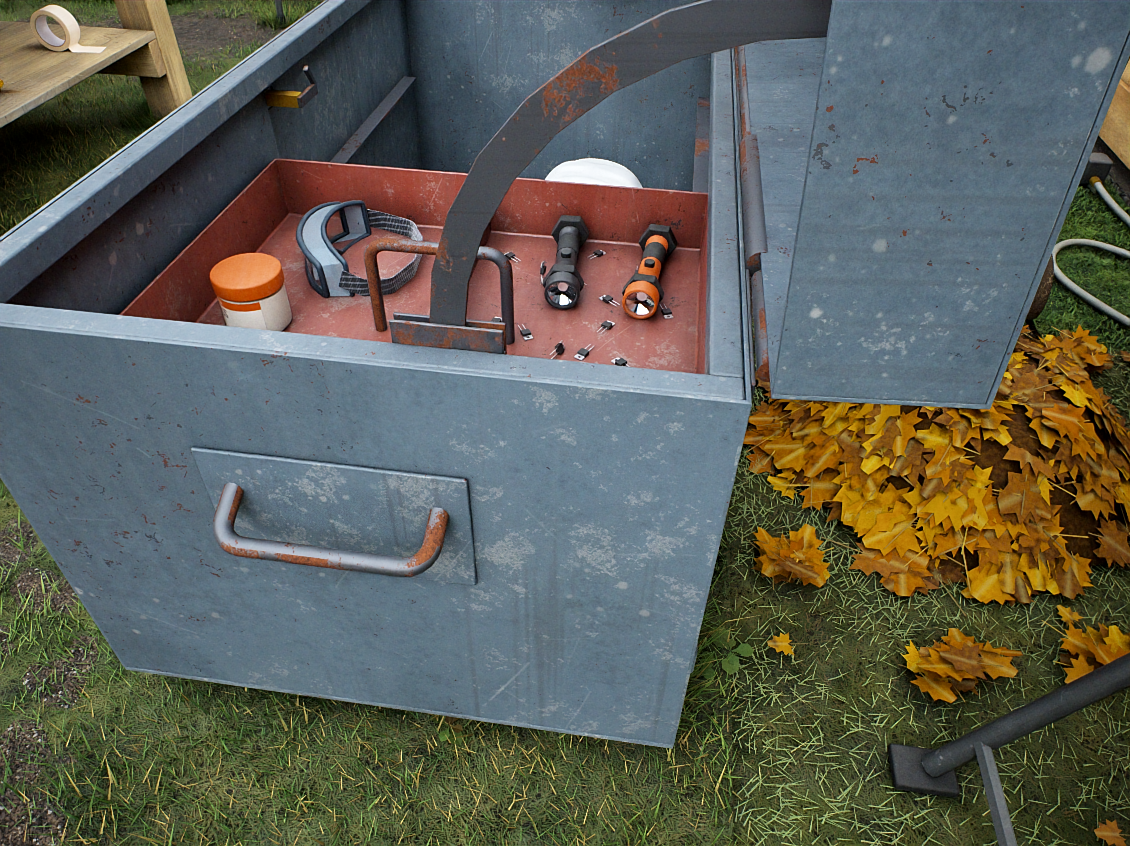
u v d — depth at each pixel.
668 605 0.671
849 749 0.935
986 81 0.364
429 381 0.543
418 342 0.557
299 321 0.932
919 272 0.431
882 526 1.148
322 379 0.555
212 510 0.672
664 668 0.735
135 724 0.928
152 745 0.910
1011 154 0.384
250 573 0.727
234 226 0.987
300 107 1.057
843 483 1.191
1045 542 1.105
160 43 2.112
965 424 1.134
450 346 0.556
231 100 0.926
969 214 0.406
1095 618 1.076
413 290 0.986
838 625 1.060
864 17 0.354
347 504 0.636
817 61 0.964
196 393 0.582
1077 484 1.136
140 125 2.233
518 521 0.626
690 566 0.633
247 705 0.949
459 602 0.711
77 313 0.577
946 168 0.392
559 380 0.532
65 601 1.056
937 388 0.479
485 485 0.604
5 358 0.586
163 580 0.755
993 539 1.110
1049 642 1.048
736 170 0.782
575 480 0.587
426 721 0.910
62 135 2.156
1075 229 1.911
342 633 0.773
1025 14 0.344
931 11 0.349
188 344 0.552
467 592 0.699
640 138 1.641
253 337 0.560
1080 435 1.136
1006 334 0.448
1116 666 0.735
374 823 0.851
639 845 0.840
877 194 0.406
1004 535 1.109
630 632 0.705
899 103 0.375
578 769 0.899
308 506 0.644
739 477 1.263
